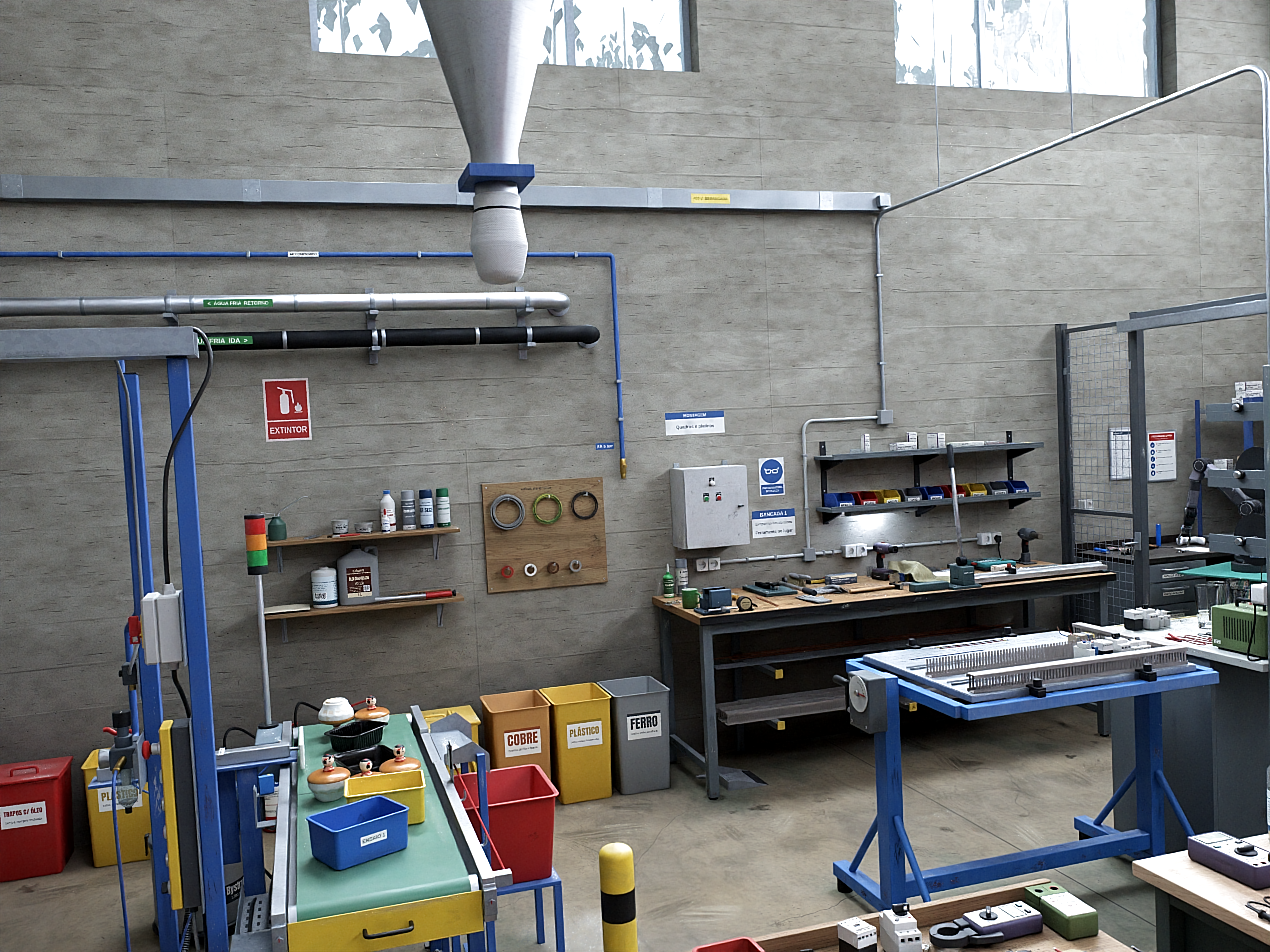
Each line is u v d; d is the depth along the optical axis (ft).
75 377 16.205
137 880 14.983
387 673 17.739
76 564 16.294
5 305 15.283
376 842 8.561
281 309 16.439
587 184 18.477
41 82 15.938
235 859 11.179
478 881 8.199
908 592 18.101
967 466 20.939
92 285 16.232
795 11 19.530
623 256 18.712
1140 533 19.426
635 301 18.805
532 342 17.484
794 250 19.682
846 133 19.919
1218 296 22.641
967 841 14.925
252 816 10.966
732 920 12.906
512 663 18.363
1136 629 14.469
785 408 19.734
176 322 16.539
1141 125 21.904
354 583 17.069
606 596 18.826
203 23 16.573
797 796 17.030
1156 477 22.263
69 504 16.238
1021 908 6.914
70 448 16.217
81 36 16.076
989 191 20.880
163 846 8.616
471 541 18.083
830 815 16.149
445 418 17.884
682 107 18.944
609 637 18.867
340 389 17.364
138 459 8.466
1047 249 21.324
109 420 16.364
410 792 9.263
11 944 13.206
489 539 18.110
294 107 17.010
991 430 21.075
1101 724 19.318
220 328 16.792
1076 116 21.425
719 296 19.272
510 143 8.058
